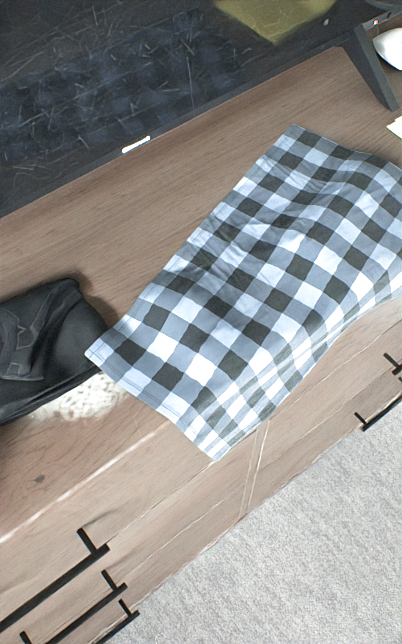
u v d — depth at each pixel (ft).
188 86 2.476
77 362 2.228
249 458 3.234
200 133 2.891
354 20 2.858
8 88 1.974
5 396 2.143
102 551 2.280
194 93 2.525
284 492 4.890
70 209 2.641
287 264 2.479
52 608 2.835
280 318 2.361
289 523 4.766
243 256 2.517
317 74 3.125
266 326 2.343
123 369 2.233
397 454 5.061
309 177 2.746
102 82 2.194
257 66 2.654
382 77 2.960
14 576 2.243
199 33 2.322
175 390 2.201
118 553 2.899
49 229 2.583
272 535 4.718
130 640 4.333
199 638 4.345
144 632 4.361
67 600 2.902
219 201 2.674
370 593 4.509
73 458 2.075
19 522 1.964
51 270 2.474
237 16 2.384
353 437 5.134
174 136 2.879
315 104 3.006
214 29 2.355
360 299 2.483
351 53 2.985
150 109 2.431
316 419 3.605
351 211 2.561
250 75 2.666
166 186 2.715
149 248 2.537
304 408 3.247
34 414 2.155
